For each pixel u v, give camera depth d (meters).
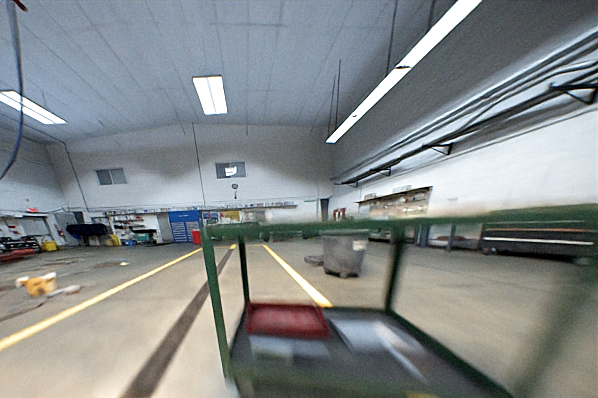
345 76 4.719
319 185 7.668
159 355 0.799
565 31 2.085
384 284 1.544
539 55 2.276
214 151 7.384
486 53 2.727
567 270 1.672
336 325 0.737
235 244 5.969
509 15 2.476
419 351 0.559
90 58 4.207
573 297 0.294
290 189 7.825
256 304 0.922
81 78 4.669
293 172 7.609
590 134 1.918
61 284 2.060
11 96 4.137
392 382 0.469
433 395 0.410
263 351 0.609
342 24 3.530
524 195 2.402
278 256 3.218
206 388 0.620
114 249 6.356
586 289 0.287
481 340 0.791
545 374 0.342
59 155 7.478
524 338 0.790
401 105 4.197
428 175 3.613
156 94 5.492
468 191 2.994
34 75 4.421
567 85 1.888
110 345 0.886
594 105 1.883
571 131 2.025
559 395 0.538
